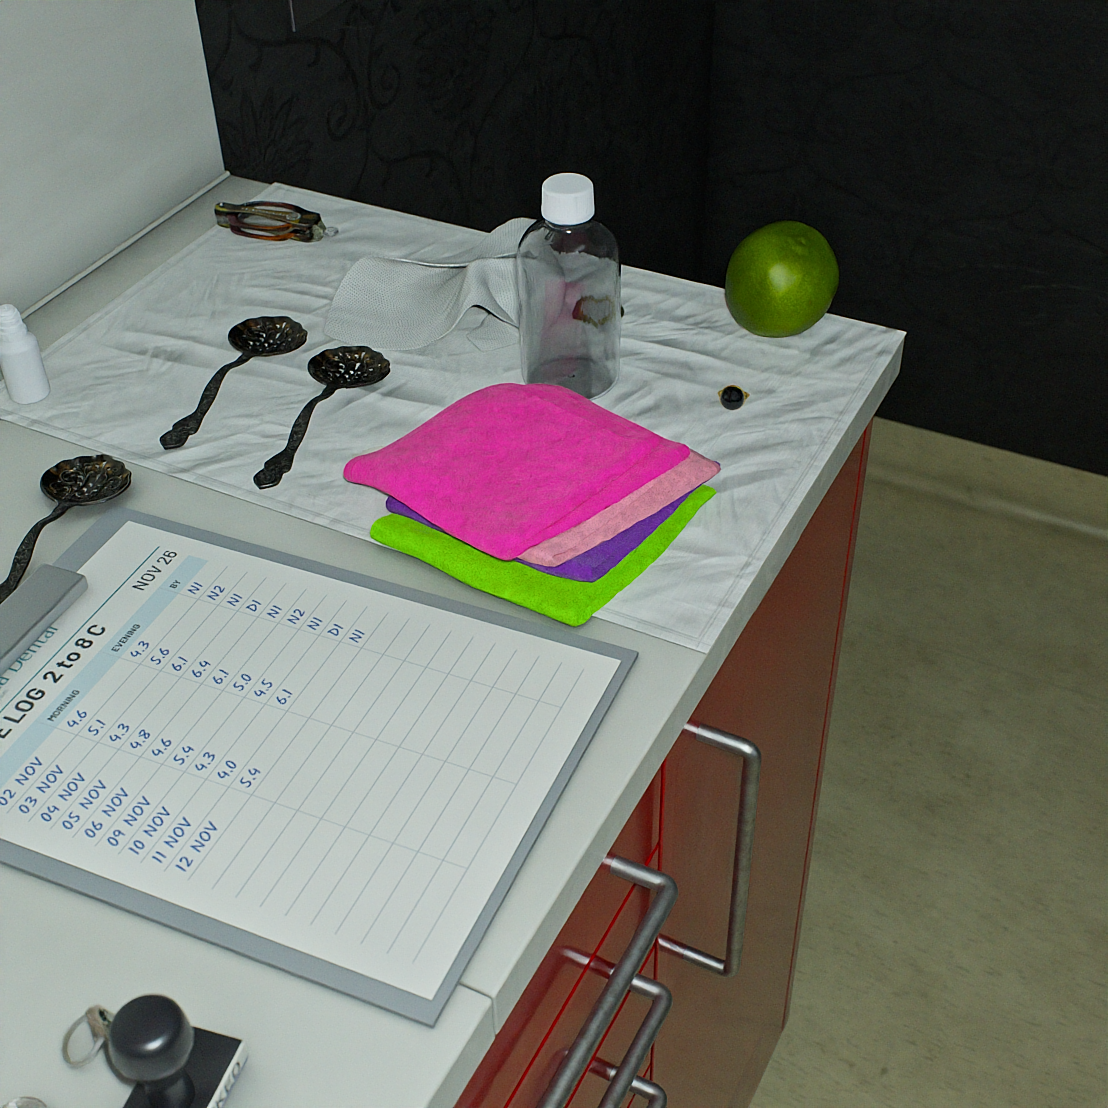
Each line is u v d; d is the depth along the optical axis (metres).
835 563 1.055
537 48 1.597
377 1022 0.608
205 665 0.761
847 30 1.946
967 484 2.273
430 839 0.673
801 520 0.868
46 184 1.011
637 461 0.832
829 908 1.727
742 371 0.954
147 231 1.110
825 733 1.218
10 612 0.780
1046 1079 1.560
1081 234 1.962
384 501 0.863
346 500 0.864
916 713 1.954
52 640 0.777
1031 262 2.017
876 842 1.797
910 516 2.257
